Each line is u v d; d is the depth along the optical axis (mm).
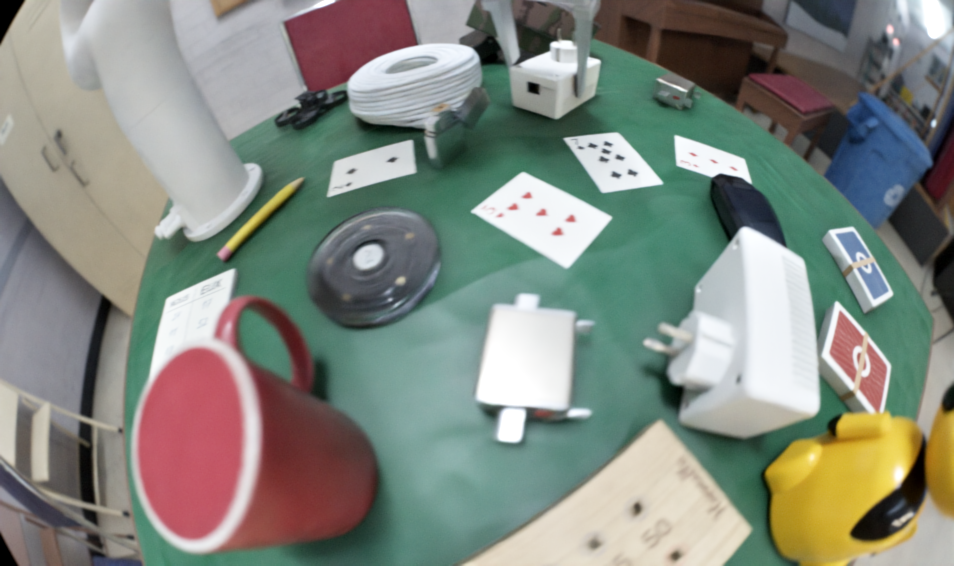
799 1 1400
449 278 219
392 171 291
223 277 230
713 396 125
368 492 138
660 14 964
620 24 1197
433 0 1126
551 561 109
